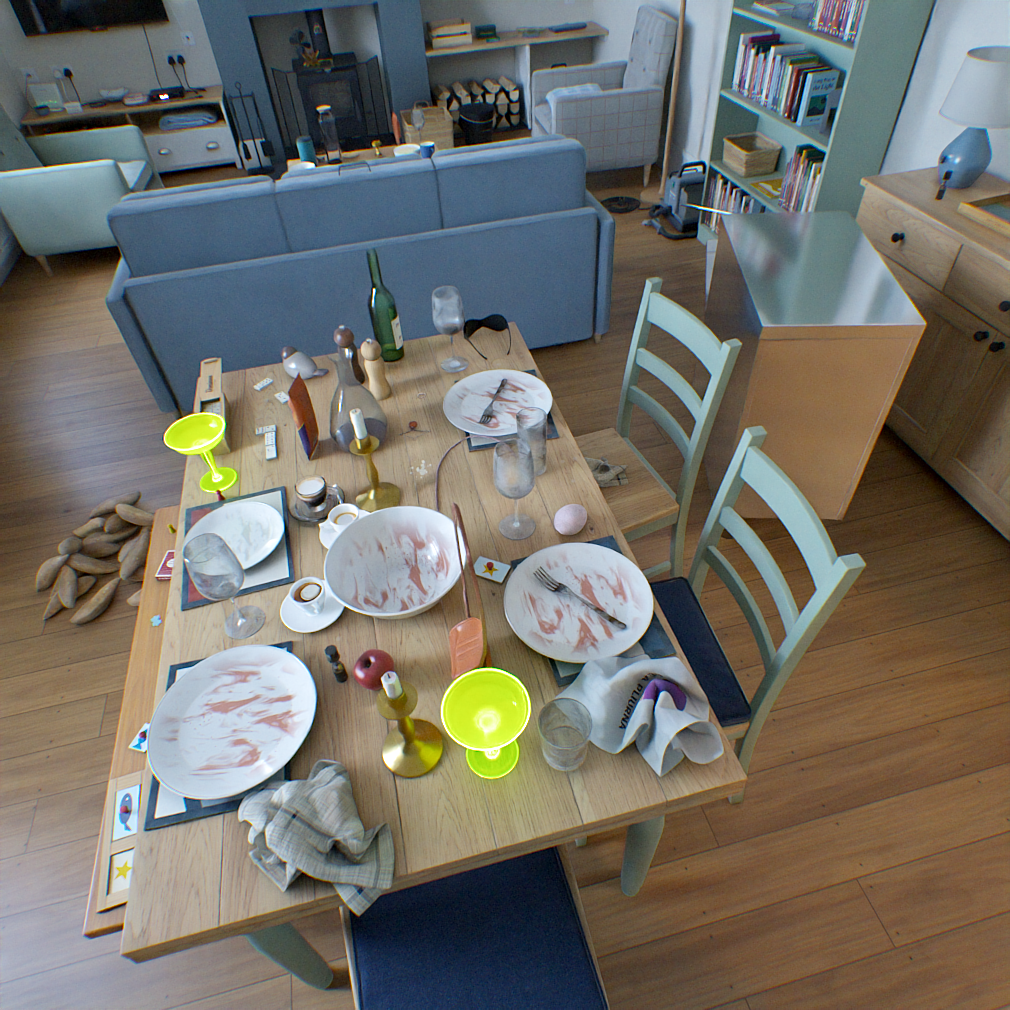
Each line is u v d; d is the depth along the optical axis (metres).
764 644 1.337
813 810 1.702
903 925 1.518
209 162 5.263
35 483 2.765
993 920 1.516
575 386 3.033
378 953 1.110
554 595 1.258
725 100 3.497
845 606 2.127
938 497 2.434
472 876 1.187
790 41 3.237
